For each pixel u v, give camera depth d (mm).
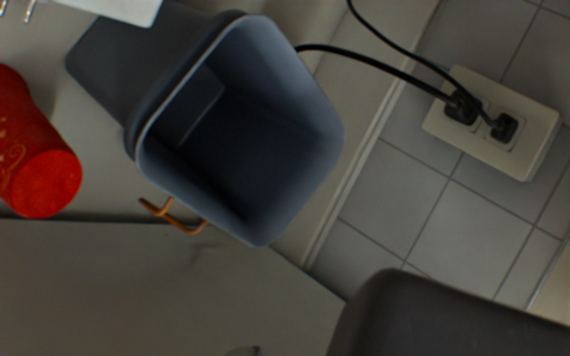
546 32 607
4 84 372
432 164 639
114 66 404
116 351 350
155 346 378
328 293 621
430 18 653
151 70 388
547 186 587
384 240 651
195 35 375
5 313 324
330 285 670
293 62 440
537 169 592
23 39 397
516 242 593
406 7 663
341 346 56
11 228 415
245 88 540
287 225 535
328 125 527
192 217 642
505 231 599
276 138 558
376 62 544
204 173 553
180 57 370
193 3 511
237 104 579
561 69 596
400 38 661
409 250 637
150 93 363
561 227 577
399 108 663
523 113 570
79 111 465
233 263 574
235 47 442
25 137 336
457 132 595
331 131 537
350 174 671
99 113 482
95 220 530
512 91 577
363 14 684
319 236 680
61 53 428
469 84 596
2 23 378
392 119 665
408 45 656
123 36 419
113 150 512
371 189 665
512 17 623
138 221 577
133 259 476
